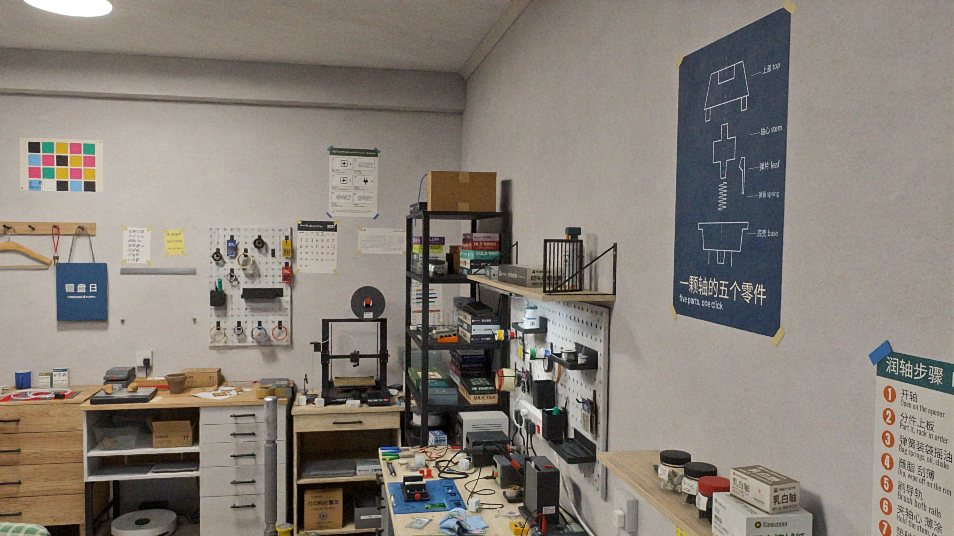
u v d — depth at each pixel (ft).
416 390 11.761
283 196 14.408
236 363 14.371
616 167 6.729
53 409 12.470
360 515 13.215
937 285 3.135
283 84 13.877
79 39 12.353
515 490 8.242
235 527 12.718
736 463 4.703
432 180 10.544
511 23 10.663
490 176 10.662
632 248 6.361
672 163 5.609
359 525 13.219
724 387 4.850
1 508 12.380
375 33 11.805
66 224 13.629
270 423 11.272
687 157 5.364
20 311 13.590
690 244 5.315
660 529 5.799
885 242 3.432
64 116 13.593
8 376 13.597
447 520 7.404
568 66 8.130
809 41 3.988
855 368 3.628
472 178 10.626
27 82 13.035
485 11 10.608
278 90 13.865
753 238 4.513
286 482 13.020
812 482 3.953
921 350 3.220
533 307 8.706
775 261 4.286
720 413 4.900
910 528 3.271
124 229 13.872
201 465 12.565
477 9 10.520
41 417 12.440
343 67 14.077
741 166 4.649
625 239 6.516
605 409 6.888
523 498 8.217
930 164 3.174
